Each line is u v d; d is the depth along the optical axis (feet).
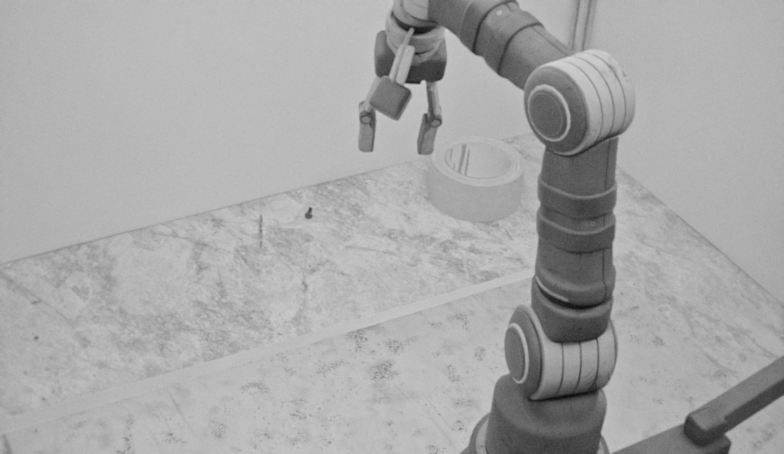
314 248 4.678
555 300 2.812
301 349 4.166
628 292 4.550
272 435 3.829
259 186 4.880
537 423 2.960
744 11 4.405
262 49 4.539
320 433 3.854
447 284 4.561
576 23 5.225
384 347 4.207
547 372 2.853
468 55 5.056
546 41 2.666
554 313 2.805
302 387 4.017
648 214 5.031
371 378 4.077
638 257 4.785
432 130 3.436
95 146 4.395
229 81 4.542
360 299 4.454
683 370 4.215
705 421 3.315
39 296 4.322
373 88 3.326
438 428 3.911
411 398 4.014
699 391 4.132
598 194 2.677
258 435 3.824
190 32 4.344
